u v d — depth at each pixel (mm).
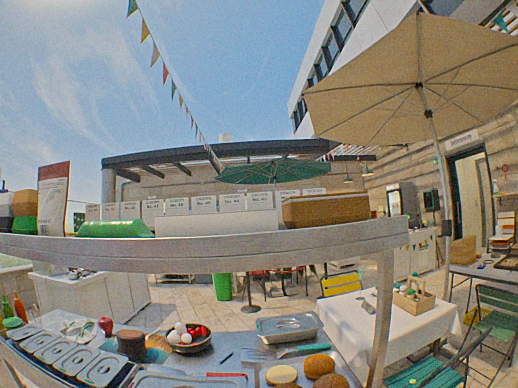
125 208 544
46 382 202
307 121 12901
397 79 1220
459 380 439
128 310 2368
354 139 2178
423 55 854
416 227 3321
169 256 287
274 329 733
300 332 701
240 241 296
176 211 554
